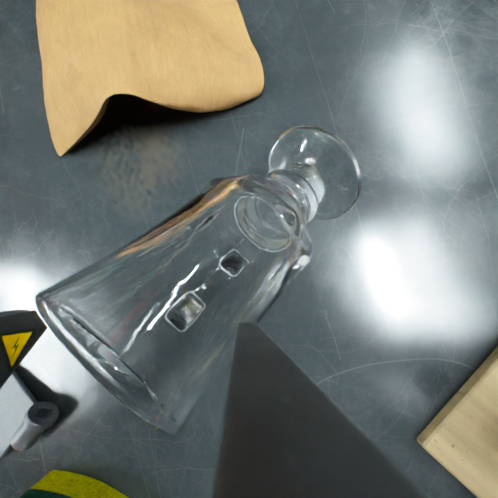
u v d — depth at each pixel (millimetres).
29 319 92
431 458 165
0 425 186
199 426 180
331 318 180
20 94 223
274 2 212
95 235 202
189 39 175
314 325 181
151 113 209
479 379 161
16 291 203
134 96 212
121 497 176
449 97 191
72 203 207
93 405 187
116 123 212
